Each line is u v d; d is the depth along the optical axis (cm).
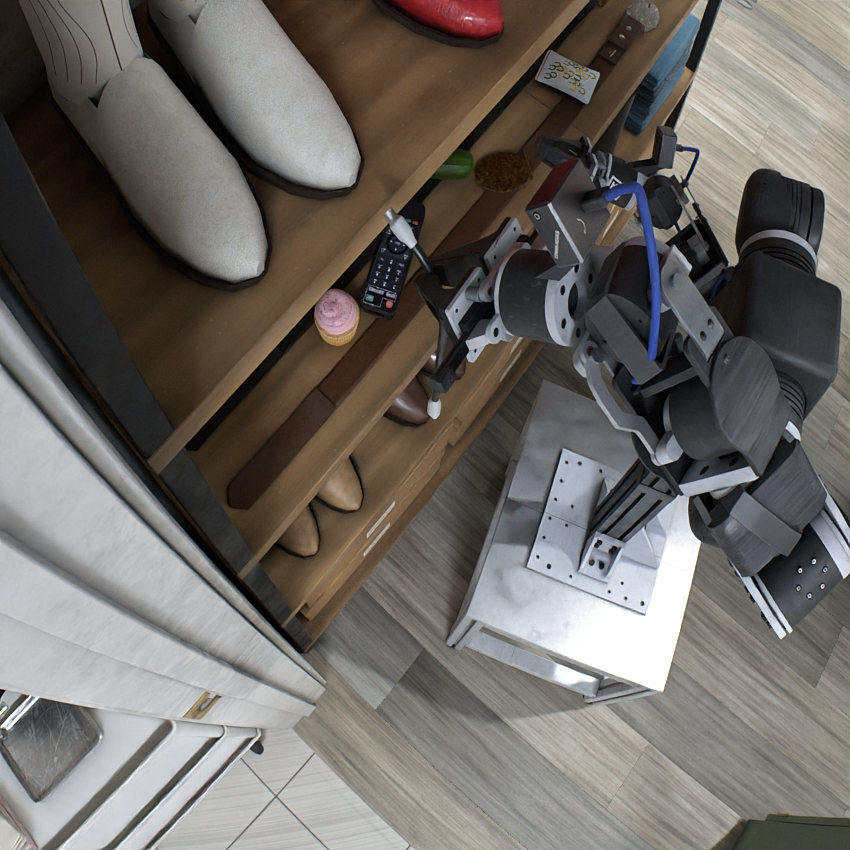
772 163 229.9
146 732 82.5
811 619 156.2
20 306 87.7
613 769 143.9
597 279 46.6
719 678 152.1
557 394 143.6
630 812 138.0
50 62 56.4
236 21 62.0
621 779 142.4
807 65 253.6
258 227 59.2
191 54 63.6
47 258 34.4
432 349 100.8
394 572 171.8
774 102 243.8
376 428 138.8
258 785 146.1
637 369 43.9
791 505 40.3
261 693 87.9
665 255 43.8
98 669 42.7
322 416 94.8
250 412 95.7
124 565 37.9
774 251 72.2
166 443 53.6
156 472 54.6
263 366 98.5
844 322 198.7
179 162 58.4
